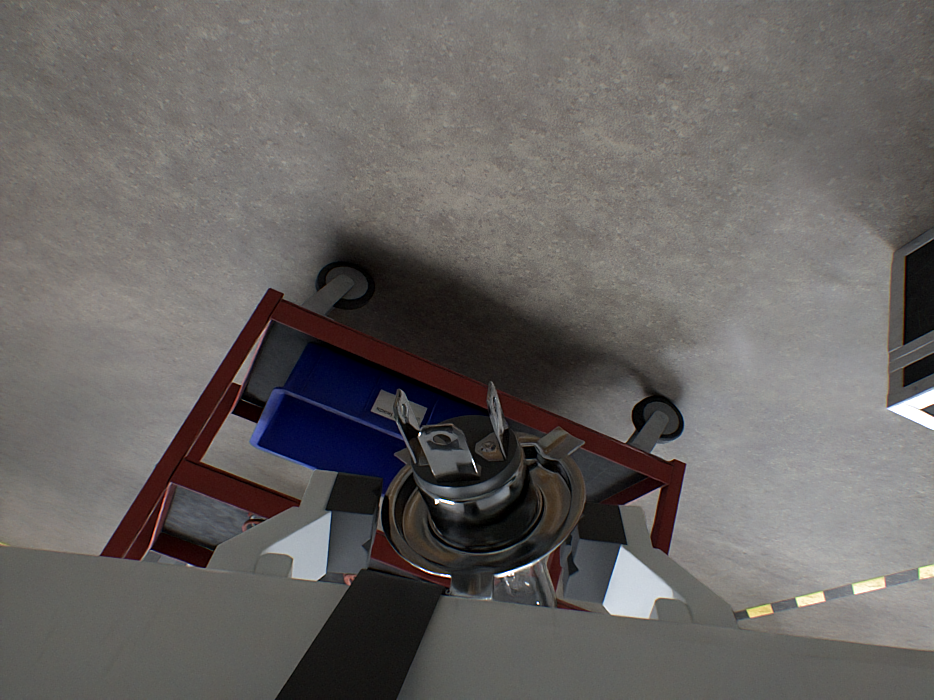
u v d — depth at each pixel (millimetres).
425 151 1233
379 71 1131
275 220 1468
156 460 2689
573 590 178
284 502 1217
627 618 140
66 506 3463
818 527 1884
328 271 1483
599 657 129
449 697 119
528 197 1256
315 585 138
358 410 1421
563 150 1162
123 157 1433
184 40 1177
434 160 1244
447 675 123
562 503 183
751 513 1913
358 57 1121
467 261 1422
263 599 132
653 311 1402
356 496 176
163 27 1167
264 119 1266
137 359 2094
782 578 2167
